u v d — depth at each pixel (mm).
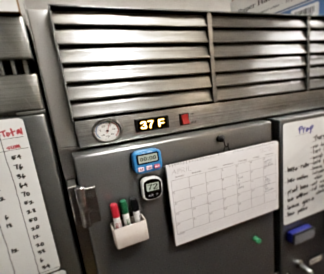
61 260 546
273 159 679
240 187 646
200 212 606
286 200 766
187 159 598
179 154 586
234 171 629
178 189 569
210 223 624
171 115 610
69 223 541
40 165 497
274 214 799
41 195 504
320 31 775
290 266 836
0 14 430
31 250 514
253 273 765
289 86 750
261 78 700
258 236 746
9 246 495
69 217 556
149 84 572
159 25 553
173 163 562
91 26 504
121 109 551
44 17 487
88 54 508
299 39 730
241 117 700
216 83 641
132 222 559
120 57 532
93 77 517
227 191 630
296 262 846
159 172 573
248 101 701
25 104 474
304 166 774
